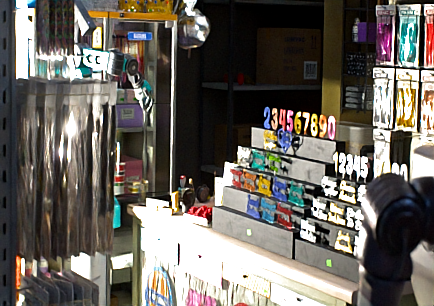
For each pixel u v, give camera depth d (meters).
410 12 4.427
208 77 7.768
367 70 5.968
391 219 1.574
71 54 2.241
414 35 4.404
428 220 1.584
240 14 7.903
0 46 2.143
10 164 2.178
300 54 7.759
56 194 2.213
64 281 2.261
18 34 4.617
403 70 4.439
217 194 4.283
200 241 3.758
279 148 3.726
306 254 3.274
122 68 4.191
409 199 1.579
